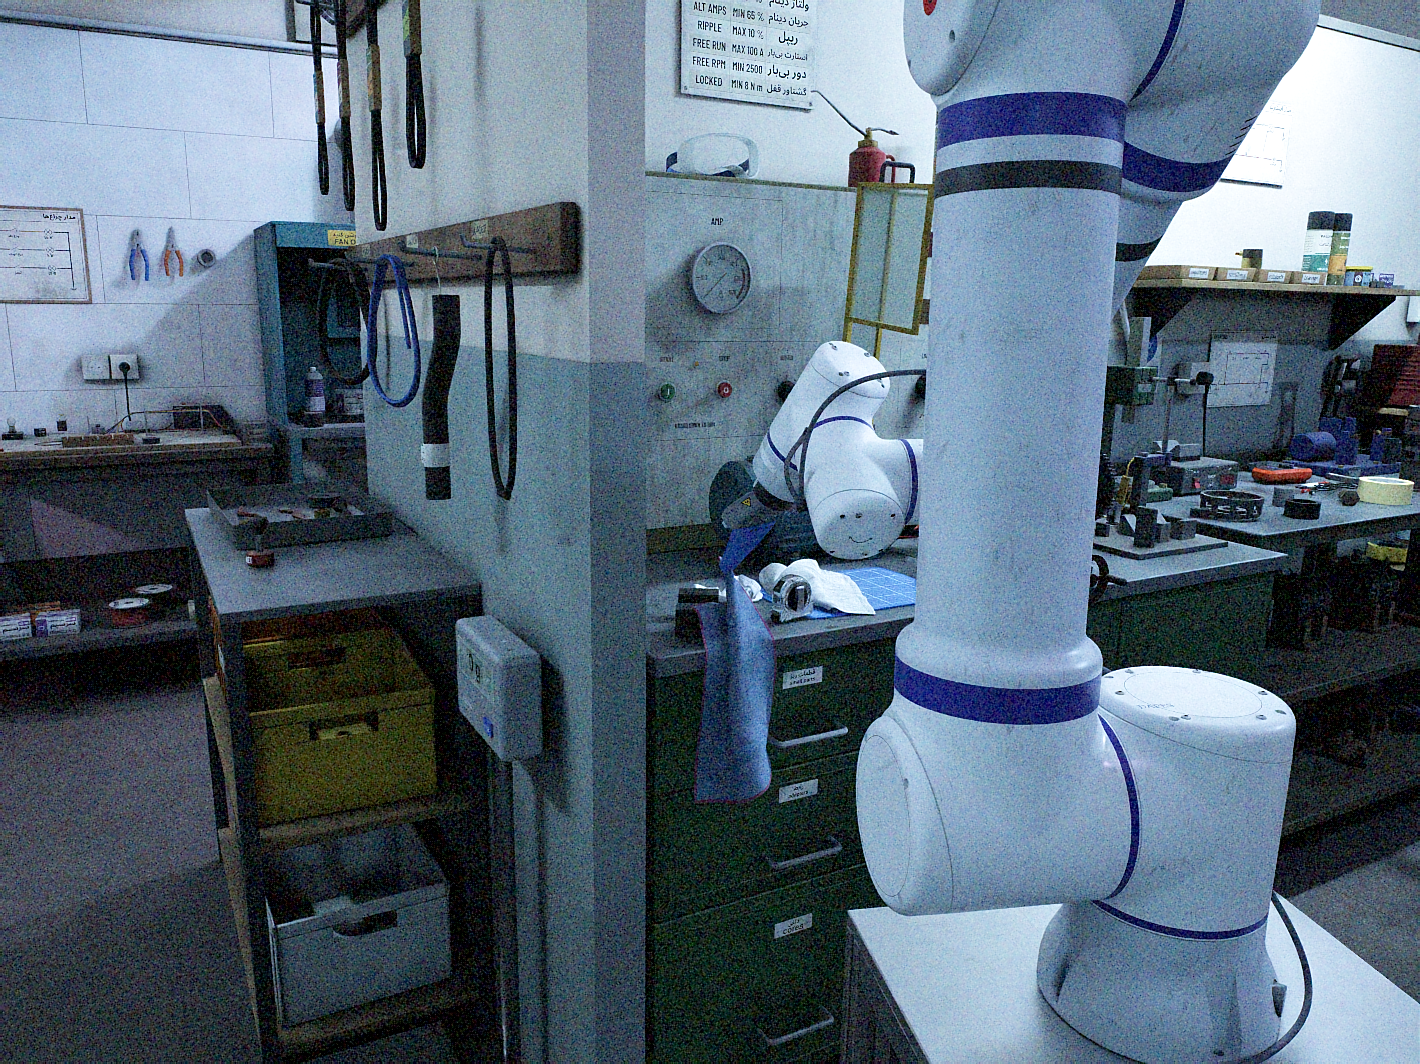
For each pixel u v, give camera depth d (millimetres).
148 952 2157
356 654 2116
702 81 2013
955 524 767
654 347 1901
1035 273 713
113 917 2277
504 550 1635
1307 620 2613
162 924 2255
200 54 3670
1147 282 2571
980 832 771
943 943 1000
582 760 1420
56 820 2694
